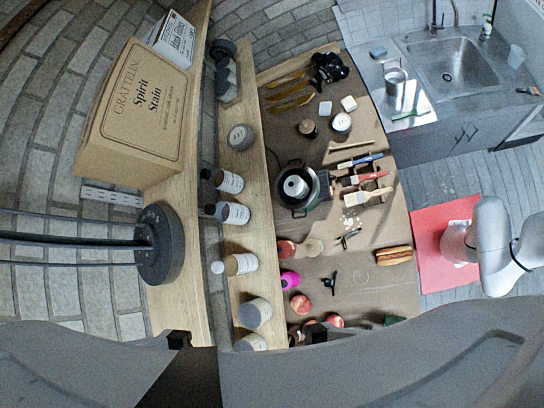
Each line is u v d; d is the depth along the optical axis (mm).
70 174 309
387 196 779
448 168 1300
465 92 593
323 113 959
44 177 253
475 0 333
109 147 253
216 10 664
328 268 864
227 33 807
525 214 846
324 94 980
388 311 705
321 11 708
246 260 555
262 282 601
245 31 811
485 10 350
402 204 743
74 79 302
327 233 890
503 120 625
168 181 407
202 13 531
